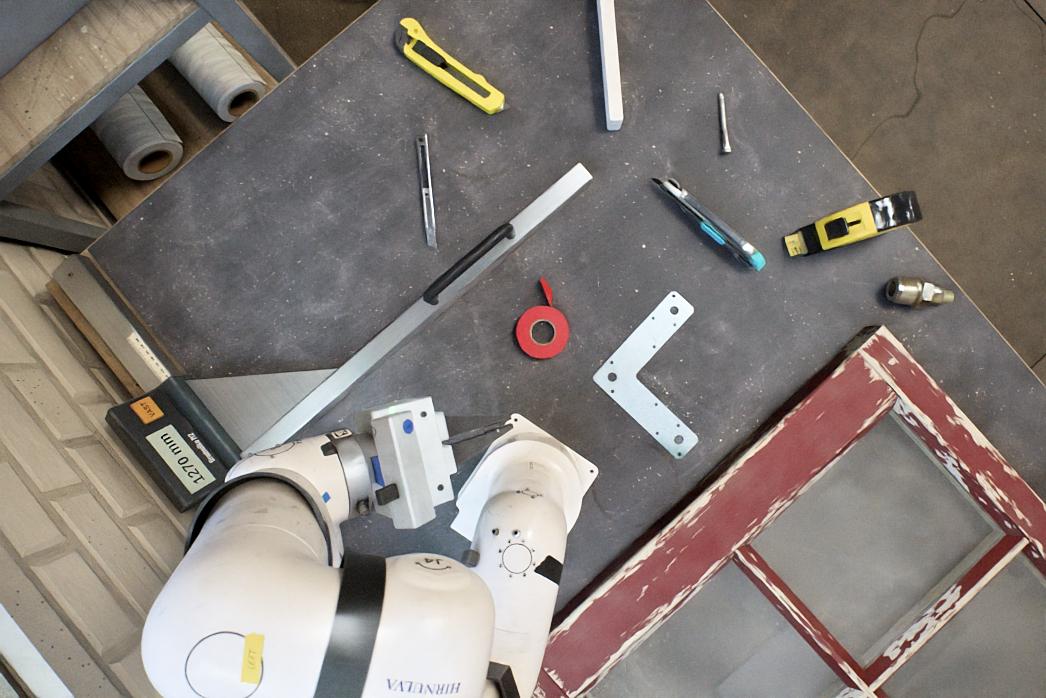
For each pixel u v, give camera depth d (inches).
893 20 65.92
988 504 28.03
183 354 29.79
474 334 29.84
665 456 29.61
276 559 11.18
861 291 29.94
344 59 30.40
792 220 30.08
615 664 27.79
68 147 43.36
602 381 29.67
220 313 29.88
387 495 18.22
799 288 29.95
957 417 27.97
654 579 27.67
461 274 26.59
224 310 29.88
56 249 35.12
